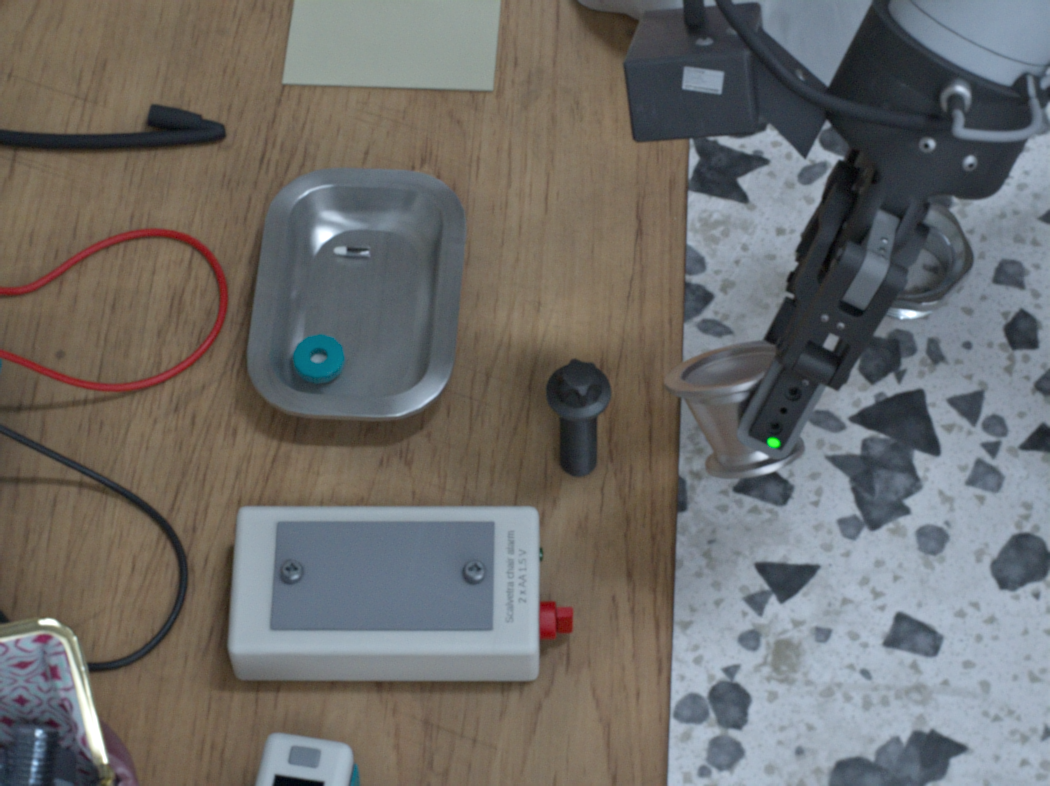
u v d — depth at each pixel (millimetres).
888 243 934
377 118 1217
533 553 1060
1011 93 923
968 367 1138
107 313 1161
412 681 1063
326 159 1205
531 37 1242
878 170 938
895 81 928
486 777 1039
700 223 1181
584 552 1093
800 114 958
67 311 1162
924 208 988
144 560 1094
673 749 1043
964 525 1096
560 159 1203
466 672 1052
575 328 1153
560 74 1230
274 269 1146
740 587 1082
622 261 1172
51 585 1088
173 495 1111
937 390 1131
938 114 924
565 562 1091
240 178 1200
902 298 1129
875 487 1106
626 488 1110
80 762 1011
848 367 946
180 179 1200
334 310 1157
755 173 1195
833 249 963
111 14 1254
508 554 1060
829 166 1197
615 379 1139
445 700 1058
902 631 1069
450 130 1213
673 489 1109
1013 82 927
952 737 1044
